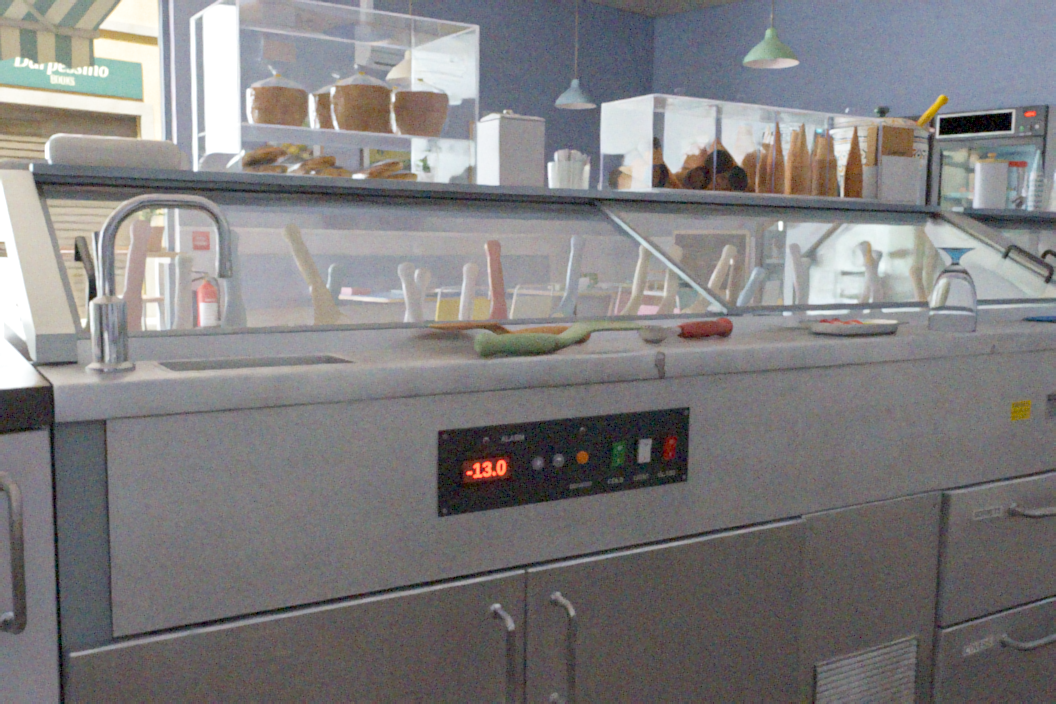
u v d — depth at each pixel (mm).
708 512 1498
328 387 1154
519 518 1325
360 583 1215
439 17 7776
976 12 7402
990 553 1850
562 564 1351
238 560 1134
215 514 1115
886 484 1702
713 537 1488
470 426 1273
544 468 1333
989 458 1845
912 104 7790
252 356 1265
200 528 1108
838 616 1672
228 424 1113
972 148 7205
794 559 1582
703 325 1577
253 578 1145
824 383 1600
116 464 1056
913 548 1756
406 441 1228
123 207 1097
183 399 1071
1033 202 2894
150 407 1054
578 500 1371
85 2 7013
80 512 1047
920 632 1790
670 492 1455
